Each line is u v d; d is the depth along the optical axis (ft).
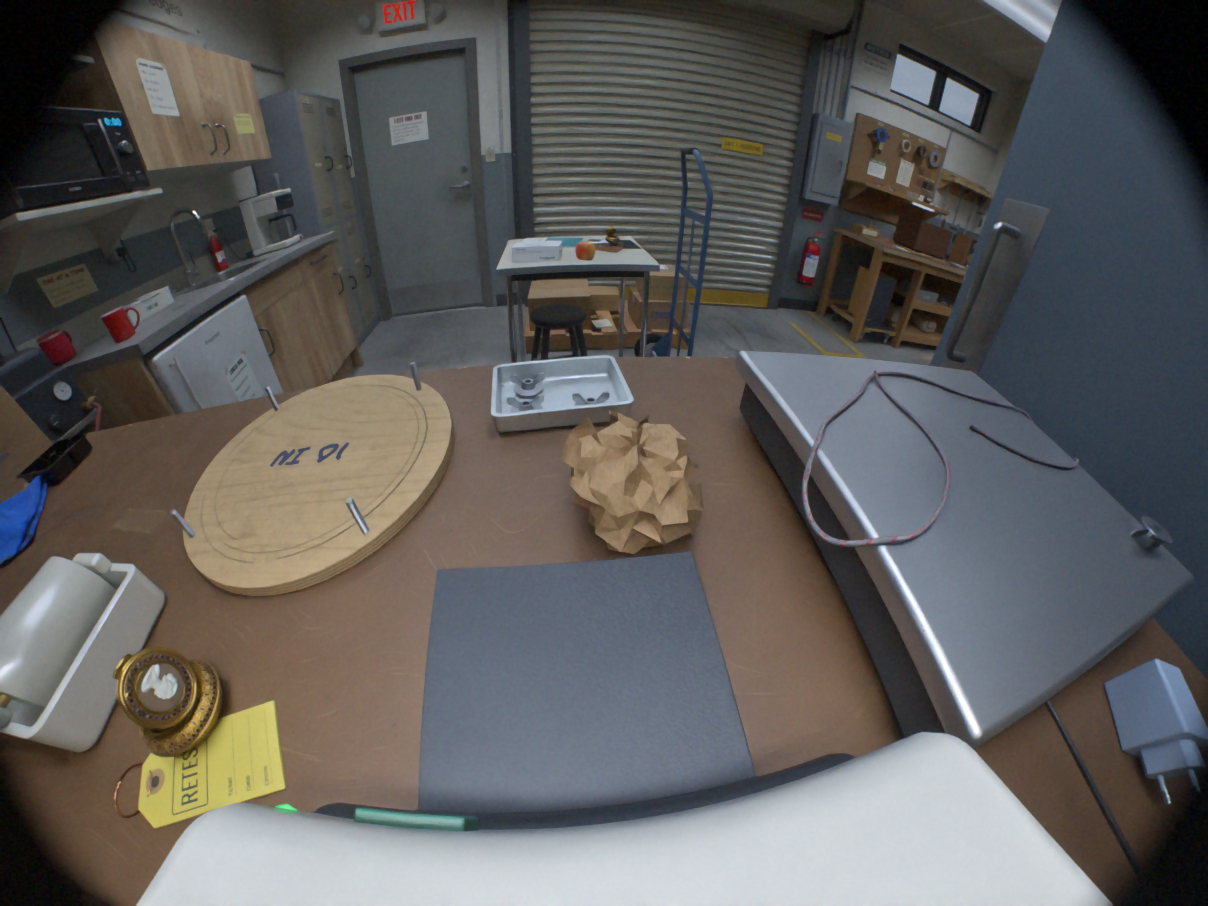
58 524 0.782
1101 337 0.926
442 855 0.174
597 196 8.277
